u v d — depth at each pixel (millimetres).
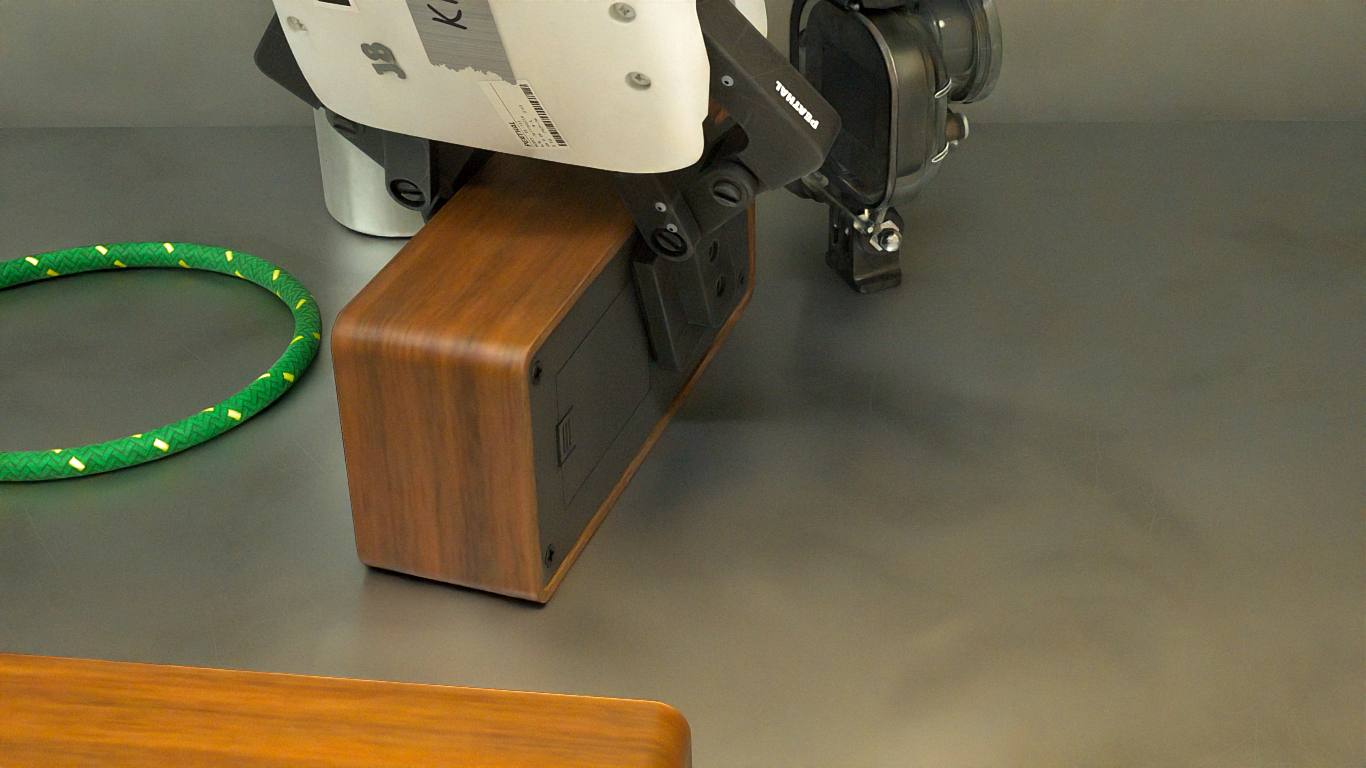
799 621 477
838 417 546
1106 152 668
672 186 483
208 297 606
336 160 624
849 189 586
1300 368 560
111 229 642
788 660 466
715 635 474
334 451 539
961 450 532
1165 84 694
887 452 533
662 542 503
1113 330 579
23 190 665
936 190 650
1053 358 568
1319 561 491
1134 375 560
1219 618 475
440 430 464
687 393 556
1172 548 497
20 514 519
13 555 506
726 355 573
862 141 576
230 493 525
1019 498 515
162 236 637
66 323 596
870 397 554
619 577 493
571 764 342
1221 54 688
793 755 441
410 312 463
